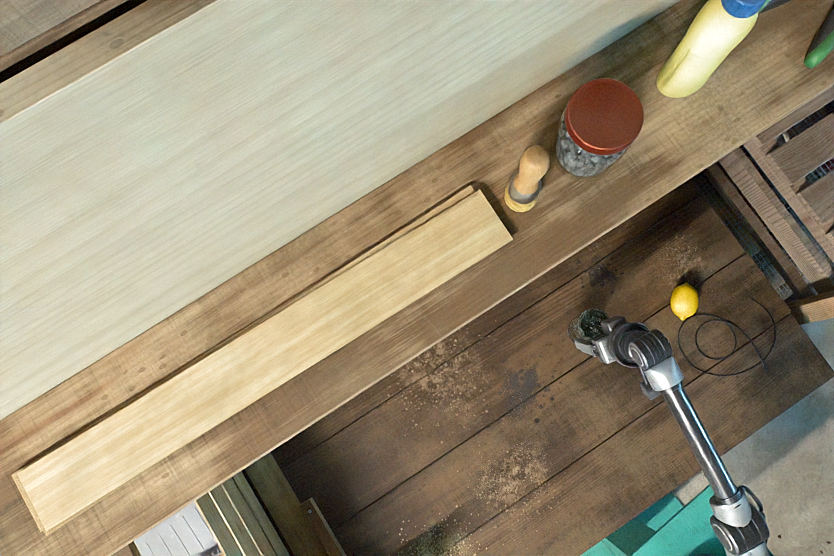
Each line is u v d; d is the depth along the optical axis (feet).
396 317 2.106
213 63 1.133
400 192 2.177
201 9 1.006
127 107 1.104
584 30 2.019
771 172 4.175
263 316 2.106
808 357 4.514
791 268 4.894
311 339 2.064
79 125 1.075
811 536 7.061
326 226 2.157
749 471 7.176
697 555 4.650
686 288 4.432
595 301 4.578
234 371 2.047
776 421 7.268
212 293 2.118
